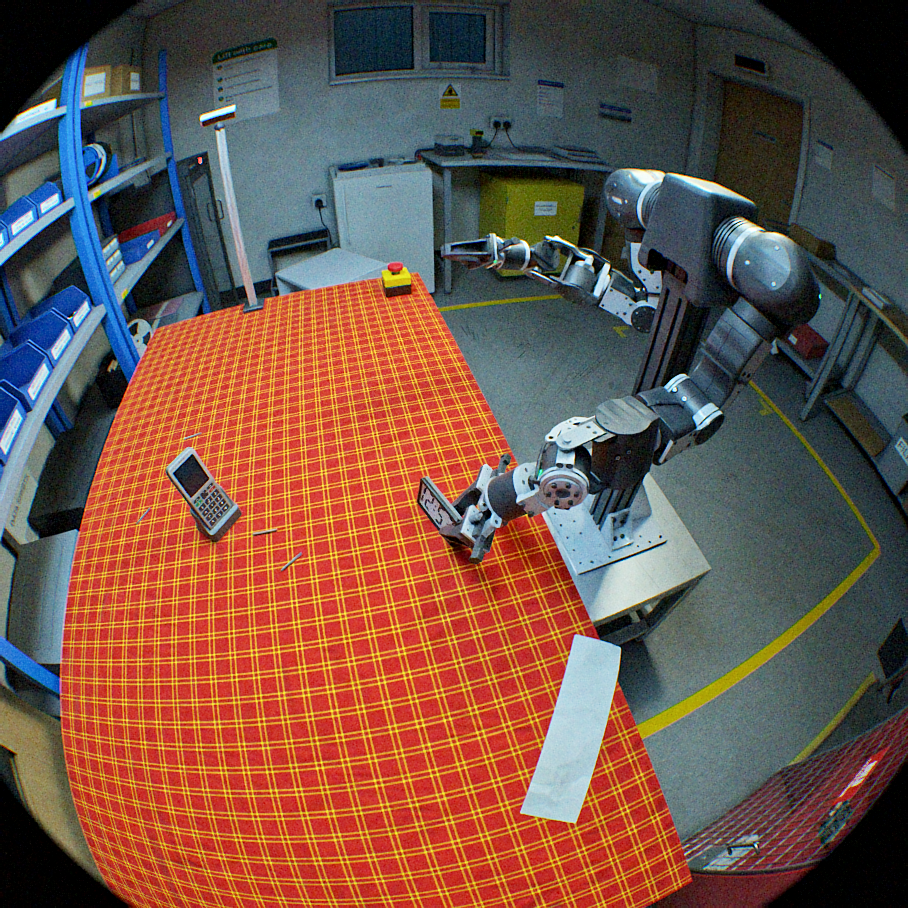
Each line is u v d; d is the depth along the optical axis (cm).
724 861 56.4
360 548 61.6
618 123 254.0
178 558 59.1
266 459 73.2
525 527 63.9
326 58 180.2
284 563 59.6
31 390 59.3
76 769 31.4
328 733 43.6
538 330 246.4
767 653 115.0
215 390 87.0
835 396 190.7
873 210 128.3
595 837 33.7
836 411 179.7
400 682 48.5
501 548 61.6
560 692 47.2
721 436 188.3
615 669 48.7
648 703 110.3
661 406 49.5
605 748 41.7
